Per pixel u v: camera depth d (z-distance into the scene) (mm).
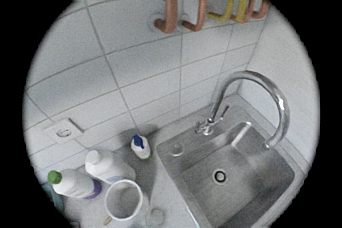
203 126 545
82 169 507
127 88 367
